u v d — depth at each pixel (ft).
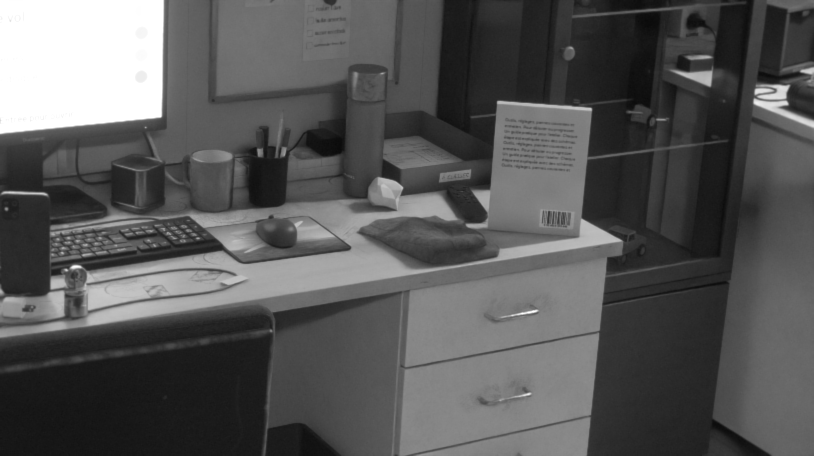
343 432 10.796
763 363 12.831
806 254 12.307
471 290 10.134
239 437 8.047
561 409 10.789
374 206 10.812
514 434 10.658
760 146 12.571
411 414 10.200
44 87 10.168
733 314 13.047
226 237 10.125
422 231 10.075
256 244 10.047
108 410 7.676
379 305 10.210
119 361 7.599
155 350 7.661
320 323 10.879
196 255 9.858
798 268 12.393
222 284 9.479
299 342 11.161
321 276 9.673
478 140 11.628
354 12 11.759
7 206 9.016
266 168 10.582
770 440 12.872
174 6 11.117
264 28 11.453
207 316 7.840
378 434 10.415
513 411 10.594
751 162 12.672
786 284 12.518
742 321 12.971
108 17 10.228
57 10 10.057
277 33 11.514
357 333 10.483
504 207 10.477
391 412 10.246
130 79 10.425
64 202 10.419
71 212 10.266
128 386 7.671
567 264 10.442
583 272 10.526
